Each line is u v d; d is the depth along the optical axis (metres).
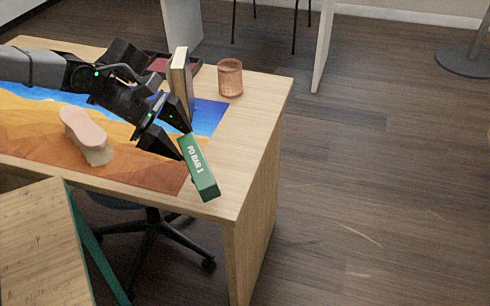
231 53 2.840
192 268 1.532
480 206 1.762
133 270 1.421
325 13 2.073
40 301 0.633
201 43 2.959
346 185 1.860
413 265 1.539
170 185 0.868
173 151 0.727
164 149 0.740
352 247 1.602
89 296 0.639
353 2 3.271
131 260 1.559
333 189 1.841
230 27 3.168
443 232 1.657
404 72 2.634
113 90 0.684
